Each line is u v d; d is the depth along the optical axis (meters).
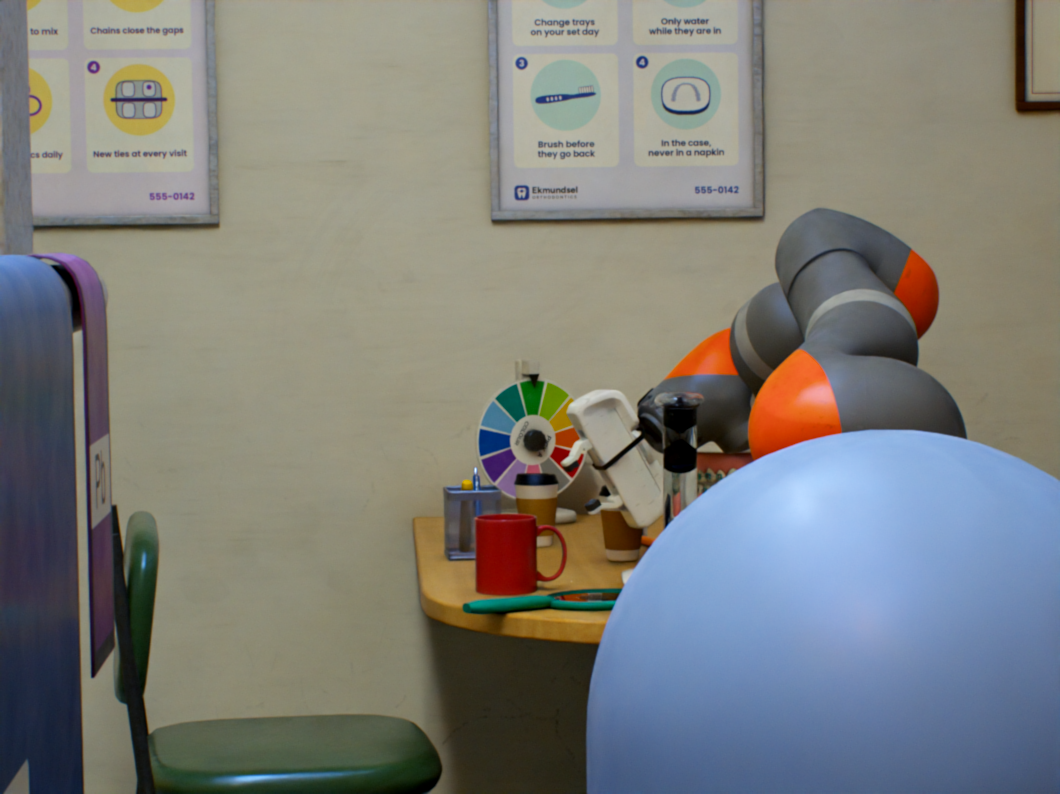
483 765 4.396
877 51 4.353
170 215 4.297
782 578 1.825
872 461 1.894
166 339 4.316
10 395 1.136
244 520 4.344
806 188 4.362
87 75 4.273
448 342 4.344
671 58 4.328
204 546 4.343
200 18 4.278
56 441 1.295
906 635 1.780
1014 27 4.364
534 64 4.315
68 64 4.270
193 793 3.569
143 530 3.610
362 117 4.310
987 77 4.367
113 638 1.550
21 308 1.190
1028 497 1.878
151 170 4.290
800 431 2.933
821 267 3.243
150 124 4.285
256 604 4.355
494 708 4.390
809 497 1.870
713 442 4.072
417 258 4.331
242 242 4.312
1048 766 1.775
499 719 4.392
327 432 4.342
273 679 4.365
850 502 1.854
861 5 4.346
